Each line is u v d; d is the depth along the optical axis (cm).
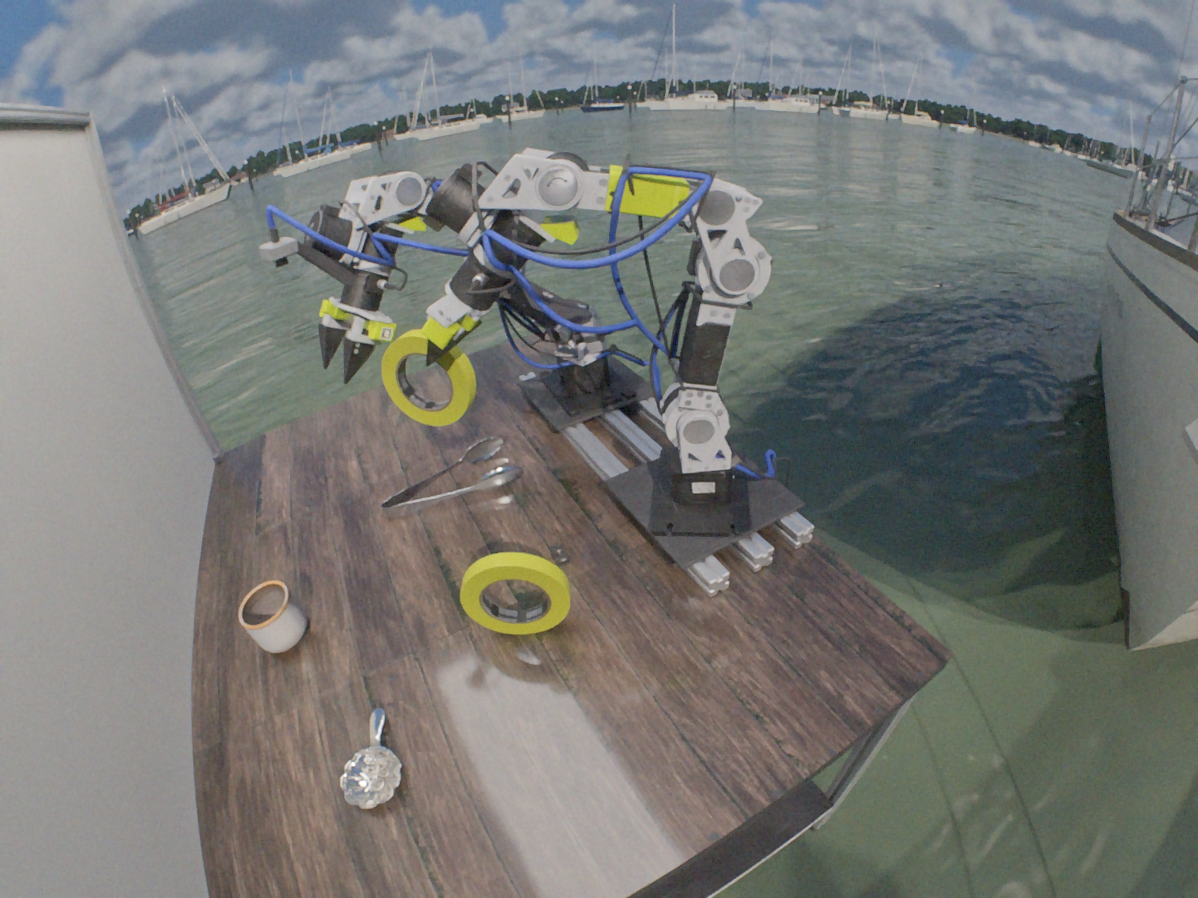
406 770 49.0
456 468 87.4
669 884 84.5
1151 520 113.1
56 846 18.6
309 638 60.8
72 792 23.5
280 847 40.3
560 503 80.5
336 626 62.5
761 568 70.8
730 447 73.3
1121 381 149.0
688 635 63.0
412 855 42.2
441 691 56.5
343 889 38.4
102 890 20.8
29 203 29.9
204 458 86.0
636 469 80.6
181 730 45.9
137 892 24.7
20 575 26.4
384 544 74.0
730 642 62.3
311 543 74.0
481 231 46.4
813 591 67.7
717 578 66.3
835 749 51.9
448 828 44.8
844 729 53.5
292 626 57.4
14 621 24.0
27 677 23.5
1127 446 140.1
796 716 54.9
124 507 50.4
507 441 93.0
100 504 44.4
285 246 45.1
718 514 71.8
